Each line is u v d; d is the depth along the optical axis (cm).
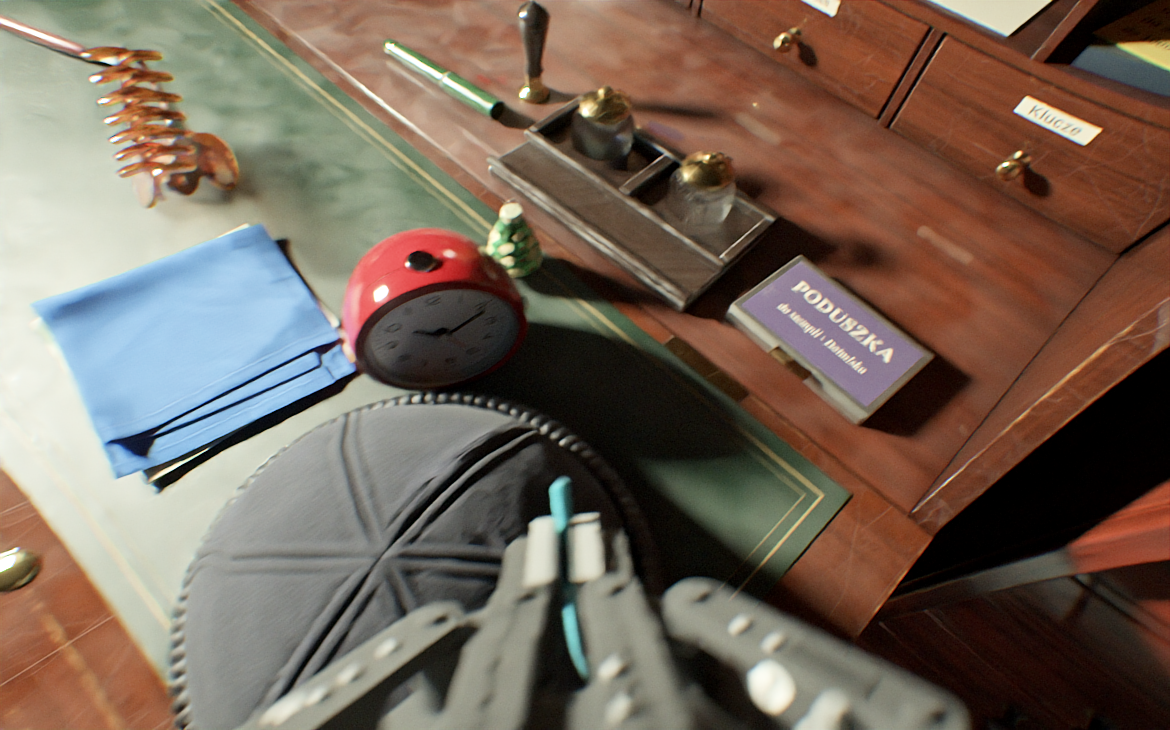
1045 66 44.5
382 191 48.0
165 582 33.8
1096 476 42.4
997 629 51.8
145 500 35.8
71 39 53.7
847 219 49.4
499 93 54.1
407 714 14.1
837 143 53.6
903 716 10.6
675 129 53.3
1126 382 52.1
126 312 40.4
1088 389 33.2
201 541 34.9
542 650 14.7
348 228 46.1
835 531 37.2
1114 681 46.7
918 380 42.5
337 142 50.2
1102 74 43.9
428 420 28.7
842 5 50.9
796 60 56.6
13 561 33.8
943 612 55.7
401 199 47.7
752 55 58.8
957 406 41.7
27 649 32.3
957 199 51.2
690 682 14.1
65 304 39.3
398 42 54.8
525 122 52.6
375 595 22.5
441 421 28.7
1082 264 48.5
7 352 39.8
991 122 48.8
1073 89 44.3
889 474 39.1
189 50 54.4
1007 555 43.7
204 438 37.2
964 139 50.9
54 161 47.4
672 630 14.0
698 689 14.2
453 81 52.1
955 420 41.2
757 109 55.1
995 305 46.1
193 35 55.3
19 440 37.2
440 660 13.8
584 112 45.3
